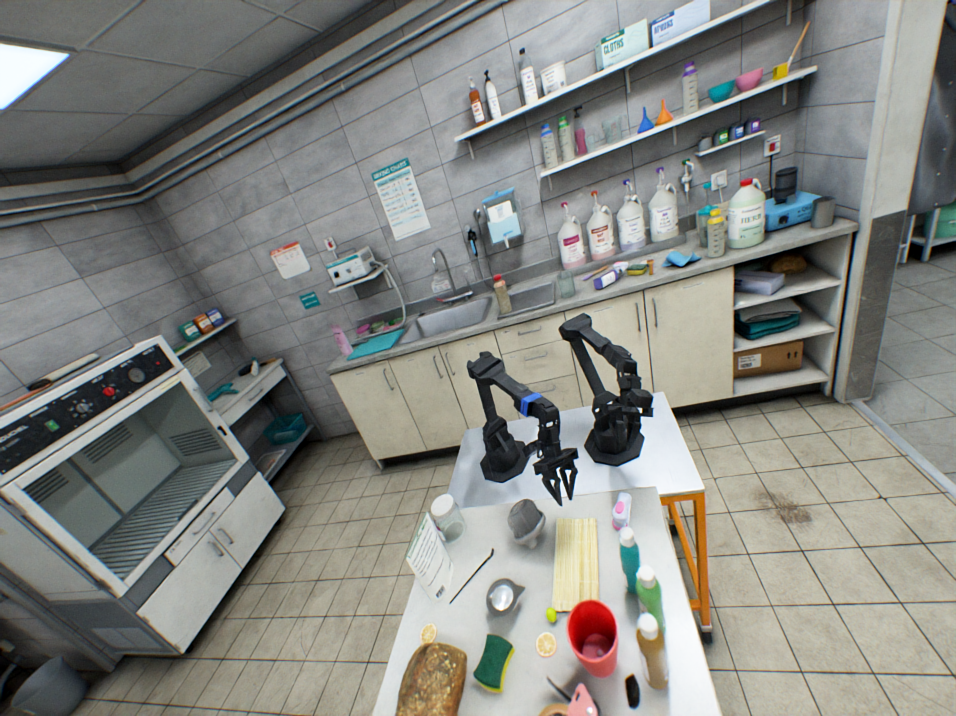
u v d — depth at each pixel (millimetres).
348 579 2237
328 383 3461
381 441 2855
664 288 1972
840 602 1367
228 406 2820
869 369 1929
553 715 689
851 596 1370
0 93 1554
